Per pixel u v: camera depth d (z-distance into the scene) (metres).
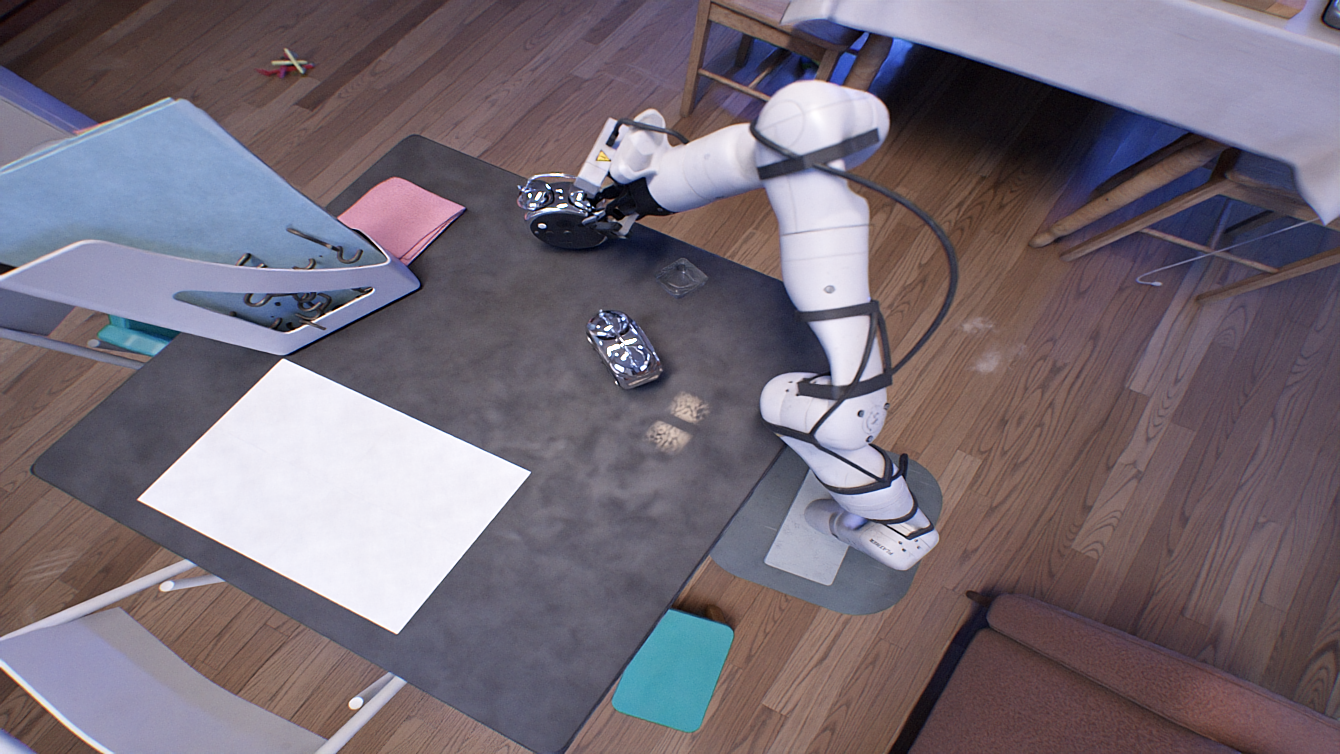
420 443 0.606
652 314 0.654
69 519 1.262
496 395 0.623
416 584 0.561
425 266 0.674
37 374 1.370
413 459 0.600
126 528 1.256
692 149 0.402
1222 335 1.405
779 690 1.156
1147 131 1.603
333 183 1.545
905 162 1.569
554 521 0.581
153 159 0.367
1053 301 1.434
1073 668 0.829
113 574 1.225
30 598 1.210
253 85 1.652
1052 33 0.879
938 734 0.954
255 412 0.617
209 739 0.540
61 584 1.219
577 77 1.663
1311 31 0.742
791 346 0.642
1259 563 1.235
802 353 0.639
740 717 1.140
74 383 1.362
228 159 0.397
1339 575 1.227
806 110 0.298
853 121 0.308
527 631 0.548
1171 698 0.677
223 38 1.710
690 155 0.403
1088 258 1.474
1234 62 0.806
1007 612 1.007
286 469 0.597
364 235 0.603
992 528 1.258
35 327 0.725
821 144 0.306
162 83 1.654
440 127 1.605
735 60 1.660
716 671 1.018
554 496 0.589
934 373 1.373
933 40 0.975
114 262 0.386
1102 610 1.204
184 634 1.188
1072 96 1.643
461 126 1.606
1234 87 0.837
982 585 1.220
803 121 0.302
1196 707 0.654
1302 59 0.766
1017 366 1.379
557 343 0.643
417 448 0.604
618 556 0.570
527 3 1.756
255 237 0.478
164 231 0.422
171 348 0.640
